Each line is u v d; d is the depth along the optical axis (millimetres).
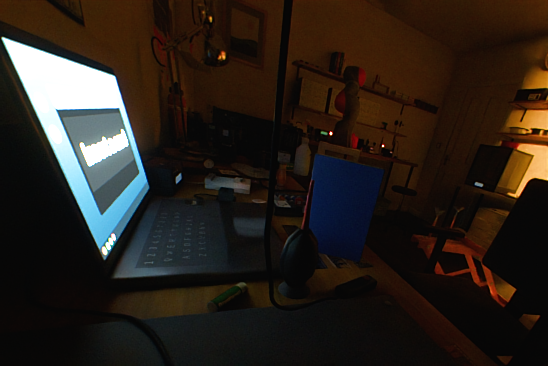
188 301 272
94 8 500
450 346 298
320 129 3036
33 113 188
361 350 238
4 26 175
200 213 464
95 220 251
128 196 359
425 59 3434
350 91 2233
